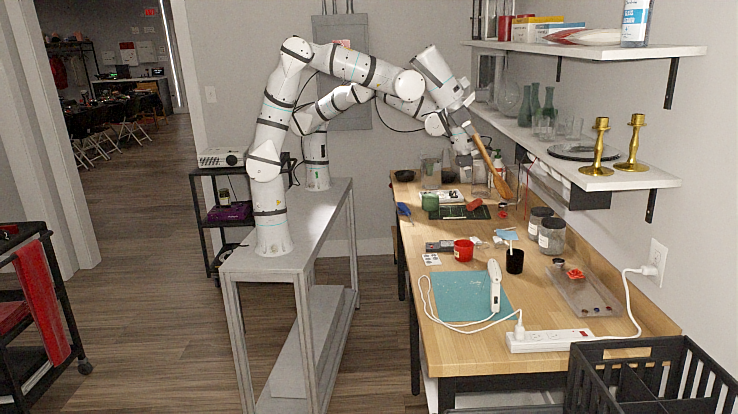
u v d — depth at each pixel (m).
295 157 3.527
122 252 4.055
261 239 1.820
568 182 1.489
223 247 3.670
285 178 3.581
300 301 1.761
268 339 2.796
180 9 3.151
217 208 3.323
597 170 1.196
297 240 1.952
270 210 1.772
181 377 2.513
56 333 2.217
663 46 1.083
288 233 1.857
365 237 3.760
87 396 2.408
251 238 1.992
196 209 3.148
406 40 3.264
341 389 2.377
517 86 2.337
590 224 1.627
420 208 2.227
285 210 1.816
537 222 2.008
